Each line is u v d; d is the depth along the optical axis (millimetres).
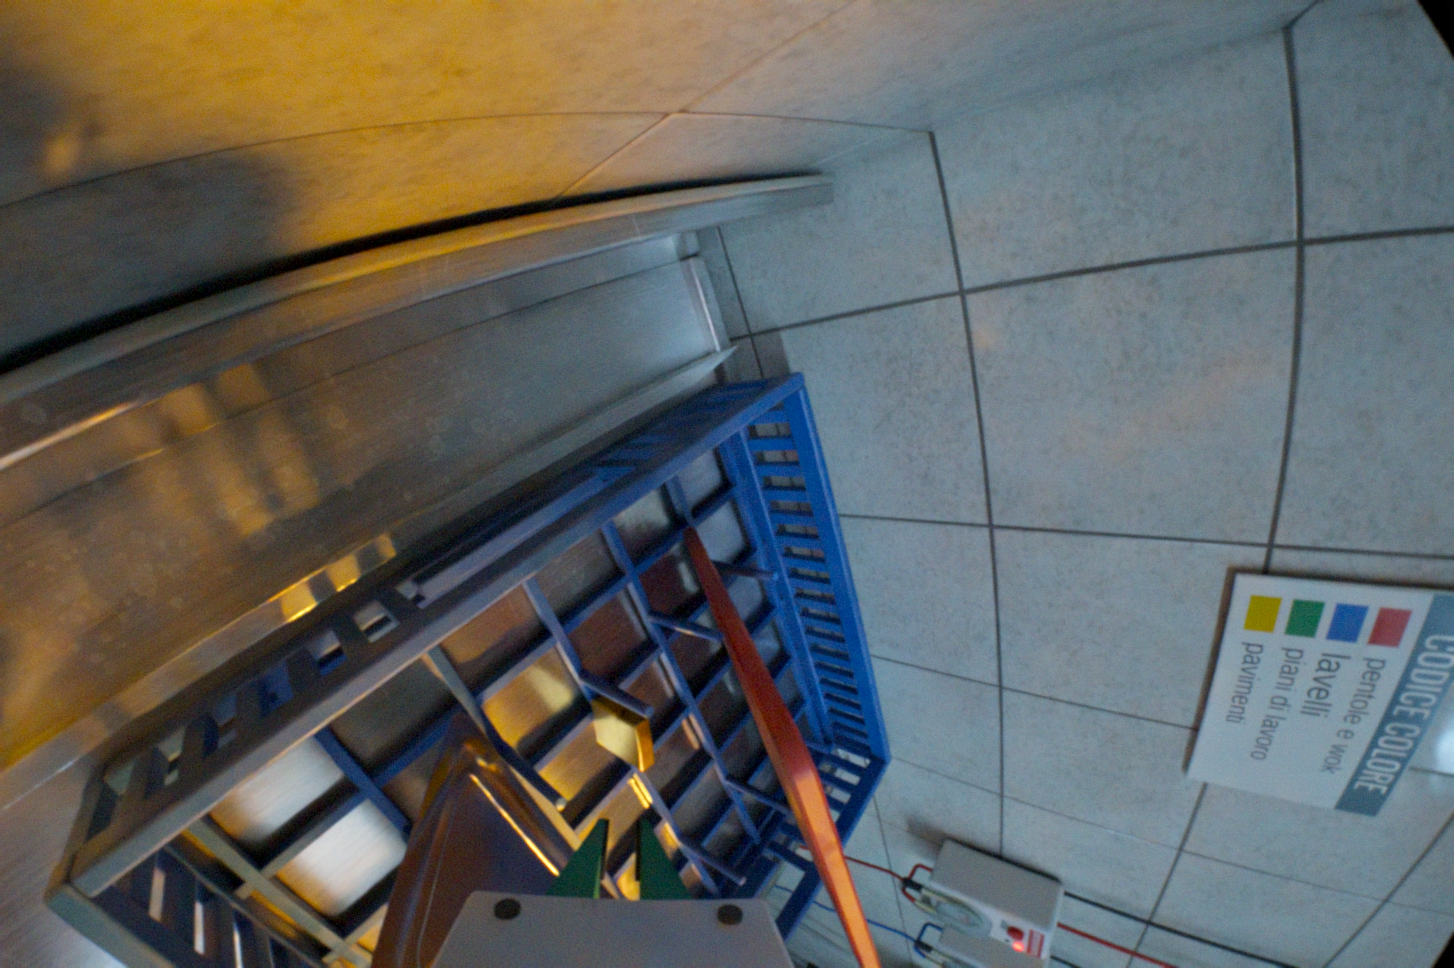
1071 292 297
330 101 70
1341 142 171
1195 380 271
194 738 178
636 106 124
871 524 500
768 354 480
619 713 351
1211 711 343
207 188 76
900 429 430
